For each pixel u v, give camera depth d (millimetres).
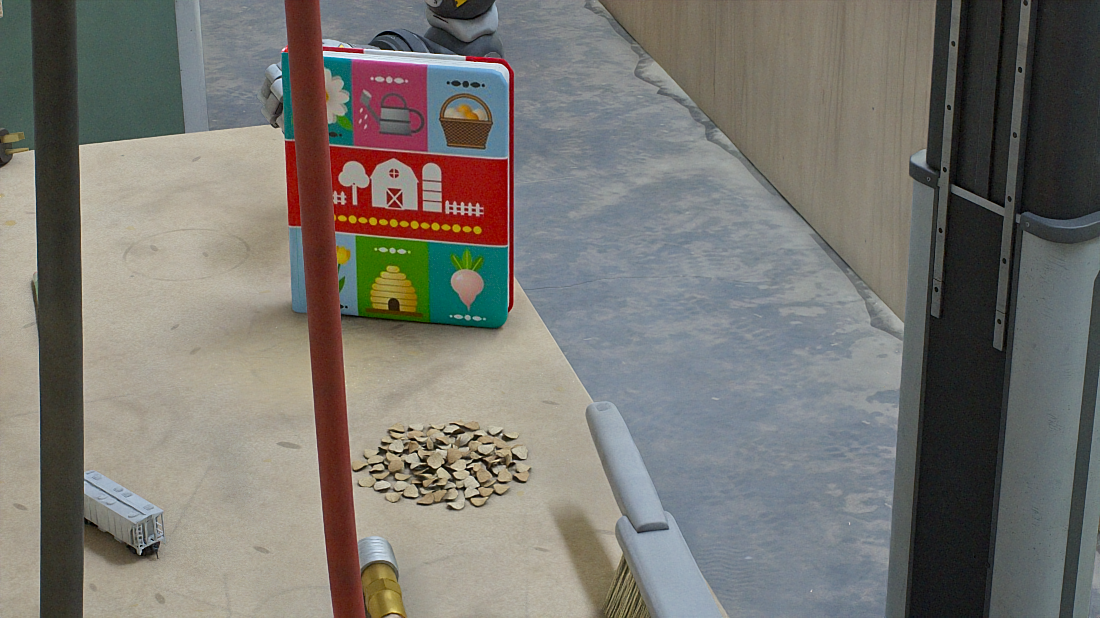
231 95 4723
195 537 1461
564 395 1628
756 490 3283
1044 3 1954
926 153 2139
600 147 4453
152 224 1901
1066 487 2132
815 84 3990
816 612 3002
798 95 4076
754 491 3281
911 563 2294
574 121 4577
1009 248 2055
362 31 5073
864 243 3864
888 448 3389
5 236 1882
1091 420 2116
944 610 2271
